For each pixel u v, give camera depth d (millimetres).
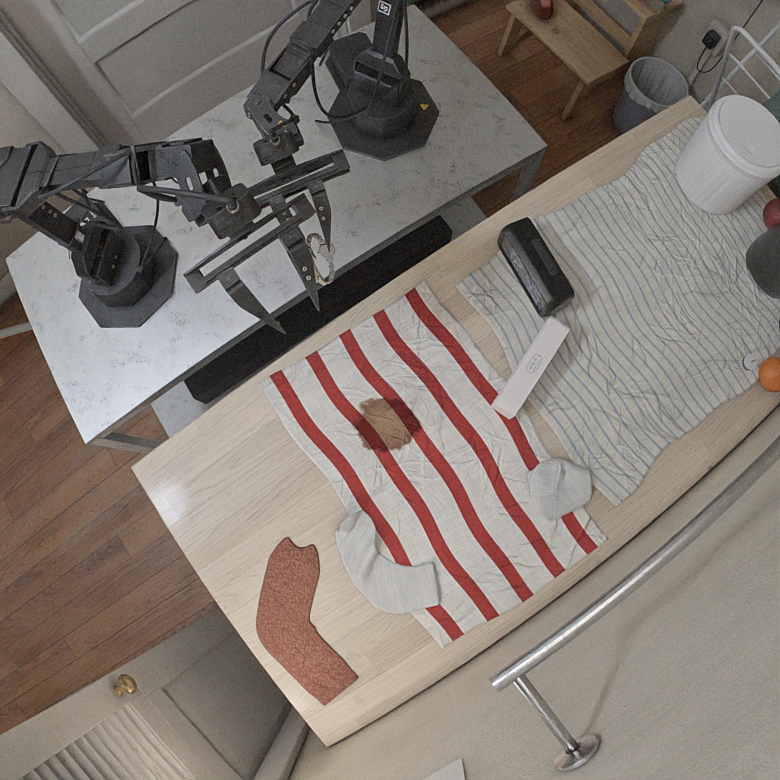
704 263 1002
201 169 613
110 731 705
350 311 999
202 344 1103
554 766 470
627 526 941
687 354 979
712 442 957
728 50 1072
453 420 970
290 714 1204
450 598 930
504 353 985
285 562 937
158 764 730
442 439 966
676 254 1005
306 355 989
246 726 1050
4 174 686
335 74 1174
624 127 1908
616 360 979
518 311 993
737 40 1469
